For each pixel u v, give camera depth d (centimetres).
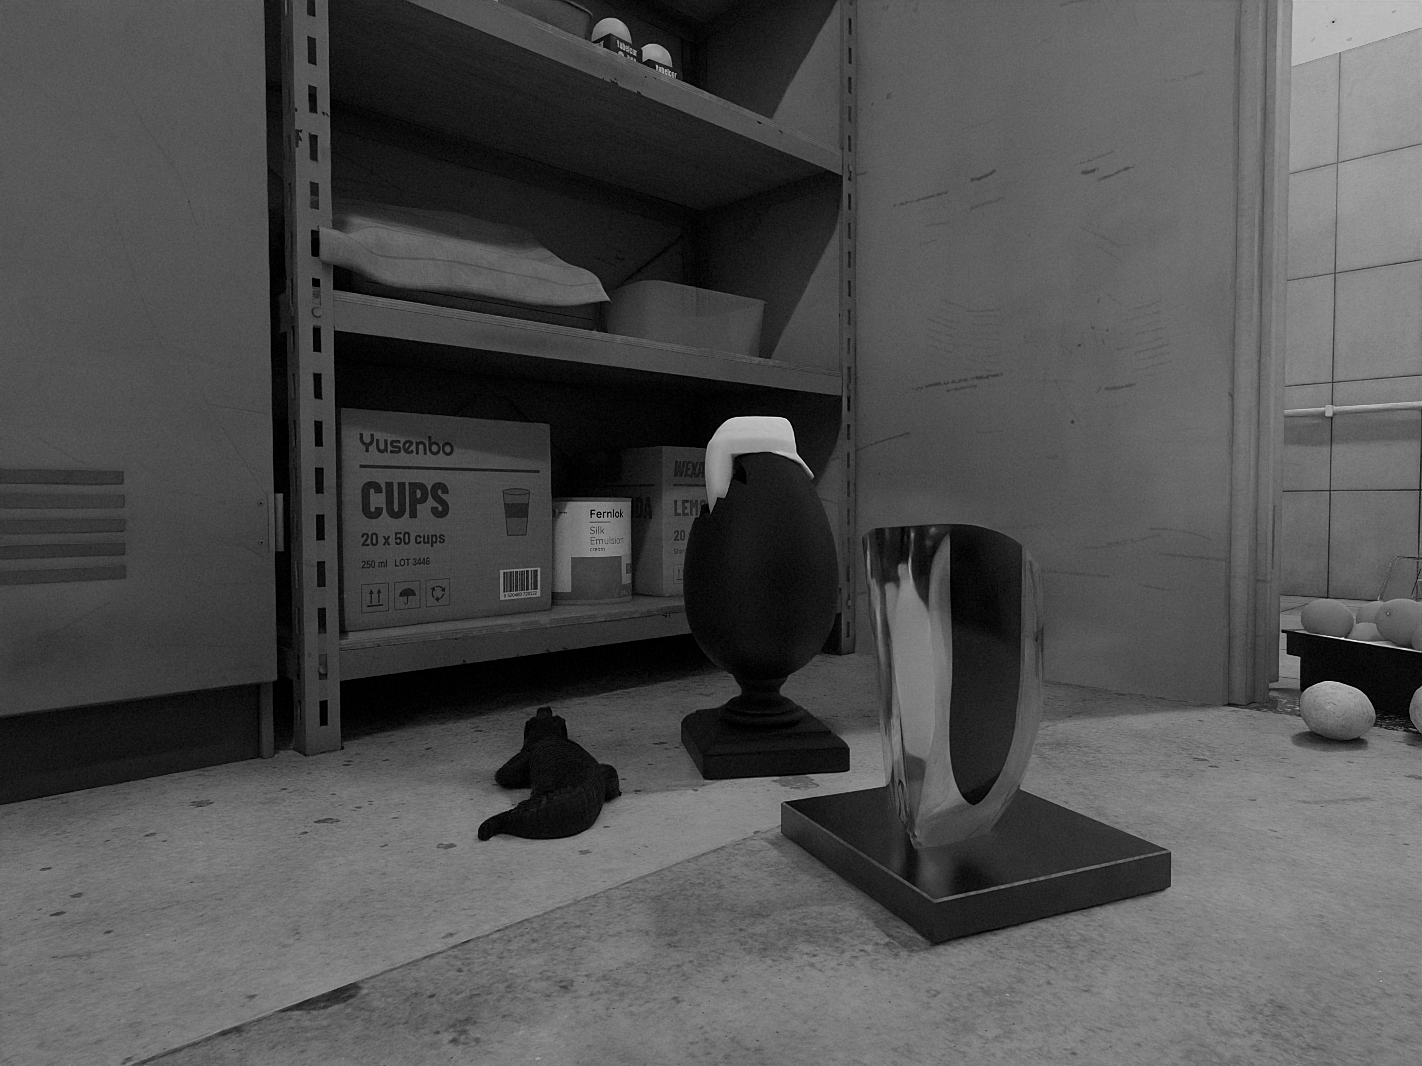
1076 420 133.0
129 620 84.9
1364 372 246.0
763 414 178.0
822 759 90.1
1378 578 245.0
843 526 159.1
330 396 97.2
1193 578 122.0
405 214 120.2
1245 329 118.5
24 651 79.5
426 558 112.3
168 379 86.6
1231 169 117.4
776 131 145.0
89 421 82.4
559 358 117.5
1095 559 131.5
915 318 152.4
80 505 81.9
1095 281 130.5
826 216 165.4
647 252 181.3
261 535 92.7
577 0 168.2
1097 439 130.9
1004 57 139.6
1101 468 130.5
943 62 147.3
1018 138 138.3
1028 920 58.0
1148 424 125.7
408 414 110.2
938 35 147.8
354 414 105.2
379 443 107.5
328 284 96.8
